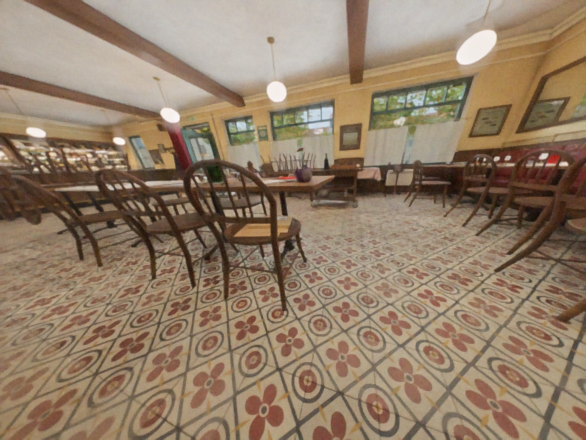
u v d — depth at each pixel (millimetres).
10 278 1116
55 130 4651
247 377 517
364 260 1119
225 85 3194
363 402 450
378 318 692
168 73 2727
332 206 2686
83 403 476
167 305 818
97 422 437
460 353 552
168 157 5378
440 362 530
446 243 1294
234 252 1320
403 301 771
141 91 3262
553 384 466
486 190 1427
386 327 653
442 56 2581
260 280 969
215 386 499
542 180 1960
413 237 1426
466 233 1452
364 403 448
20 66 2388
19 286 1026
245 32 1997
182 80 2951
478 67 2552
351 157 3695
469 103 2757
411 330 636
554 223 740
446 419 413
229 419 431
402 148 3258
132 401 475
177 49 2213
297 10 1752
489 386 469
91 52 2190
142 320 740
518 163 1100
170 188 860
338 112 3380
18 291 979
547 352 543
